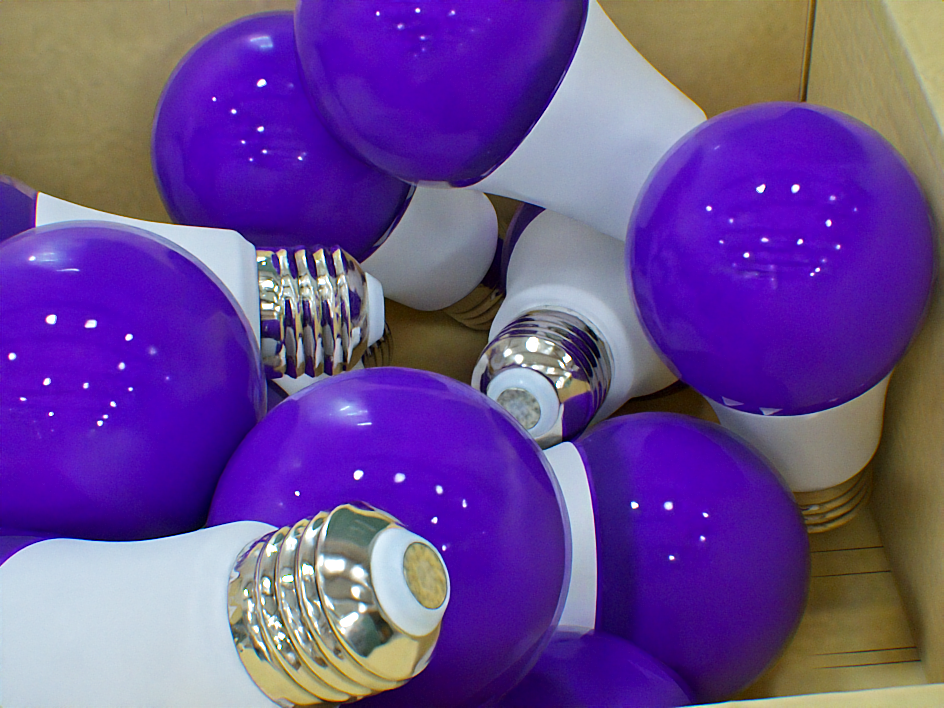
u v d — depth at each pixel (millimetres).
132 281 336
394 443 321
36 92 485
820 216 377
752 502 398
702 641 392
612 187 423
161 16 475
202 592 287
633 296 401
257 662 283
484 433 328
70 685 293
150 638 288
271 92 437
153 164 456
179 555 293
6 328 330
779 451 425
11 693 296
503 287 494
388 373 337
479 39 393
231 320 347
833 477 434
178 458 334
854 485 449
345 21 398
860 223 378
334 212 443
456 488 319
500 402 416
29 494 331
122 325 331
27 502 331
